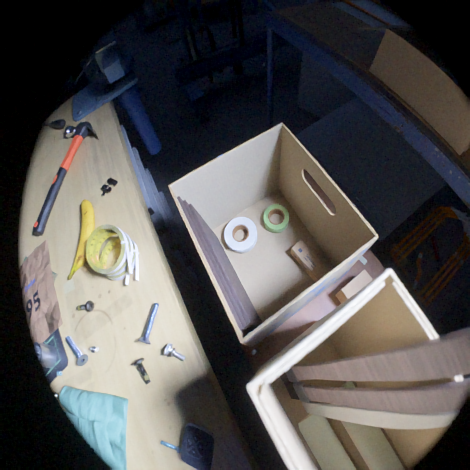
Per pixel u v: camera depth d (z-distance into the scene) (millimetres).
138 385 348
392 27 477
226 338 1175
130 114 780
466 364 143
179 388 347
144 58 2338
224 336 1179
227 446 313
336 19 676
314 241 566
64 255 444
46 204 472
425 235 1005
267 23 734
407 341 210
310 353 468
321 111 1746
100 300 405
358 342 337
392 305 209
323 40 607
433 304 920
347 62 563
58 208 495
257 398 166
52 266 435
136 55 2394
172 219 992
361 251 349
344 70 566
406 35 489
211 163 421
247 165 485
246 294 497
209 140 1730
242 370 1114
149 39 2555
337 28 644
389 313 220
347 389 281
